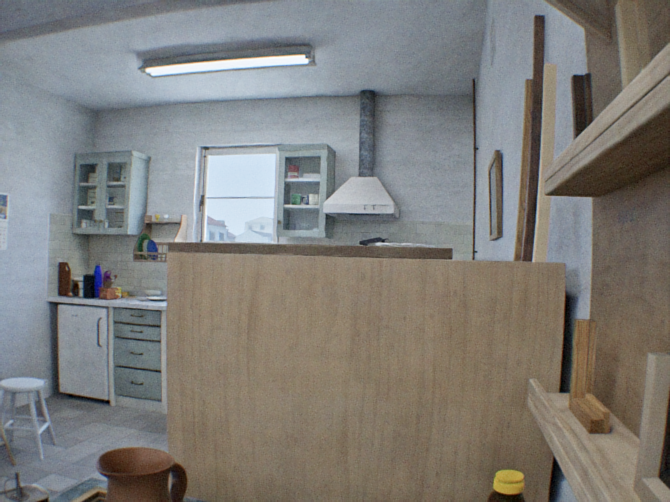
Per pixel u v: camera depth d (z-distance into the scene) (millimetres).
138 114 5027
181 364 938
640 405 468
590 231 765
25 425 3612
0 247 3909
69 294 4497
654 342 446
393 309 870
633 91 312
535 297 827
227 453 919
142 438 3642
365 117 4444
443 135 4478
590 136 427
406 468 860
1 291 3933
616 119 354
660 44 421
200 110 4899
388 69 3933
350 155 4625
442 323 854
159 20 3061
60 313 4466
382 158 4572
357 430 877
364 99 4450
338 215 4635
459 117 4455
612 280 590
